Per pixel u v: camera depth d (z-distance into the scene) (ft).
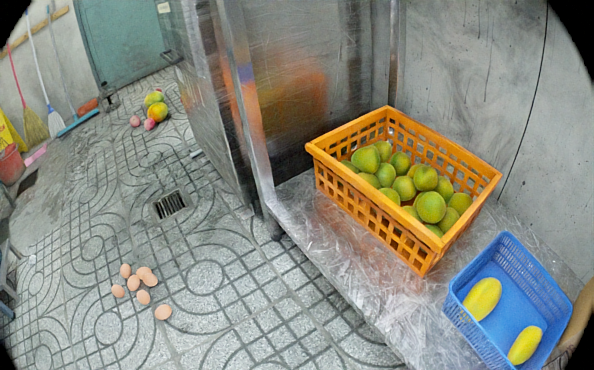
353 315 2.524
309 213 2.609
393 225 2.059
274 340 2.433
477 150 2.620
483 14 1.743
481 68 2.107
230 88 2.327
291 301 2.698
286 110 2.784
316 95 2.874
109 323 2.576
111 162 4.752
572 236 1.755
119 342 2.420
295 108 2.828
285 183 2.905
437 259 2.034
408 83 3.043
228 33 1.673
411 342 1.700
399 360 2.144
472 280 1.920
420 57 2.691
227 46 1.788
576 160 1.520
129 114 6.115
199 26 1.856
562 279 1.663
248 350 2.378
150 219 3.628
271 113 2.709
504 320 1.614
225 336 2.487
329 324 2.492
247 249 3.172
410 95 3.113
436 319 1.779
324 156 2.347
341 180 2.373
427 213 2.043
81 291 2.866
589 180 1.425
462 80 2.381
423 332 1.732
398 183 2.442
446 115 2.792
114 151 5.012
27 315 2.529
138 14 6.604
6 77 4.618
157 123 5.493
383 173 2.552
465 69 2.279
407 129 2.727
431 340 1.677
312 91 2.818
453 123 2.757
